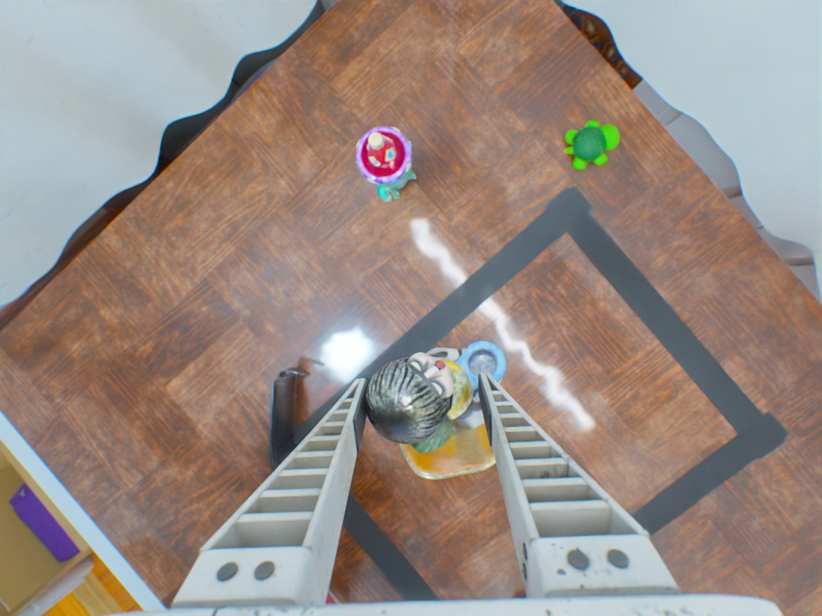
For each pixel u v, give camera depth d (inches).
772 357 19.48
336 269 20.94
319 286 21.05
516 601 2.90
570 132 19.43
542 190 19.95
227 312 21.51
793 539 19.80
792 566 19.86
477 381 7.37
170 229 21.54
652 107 32.65
